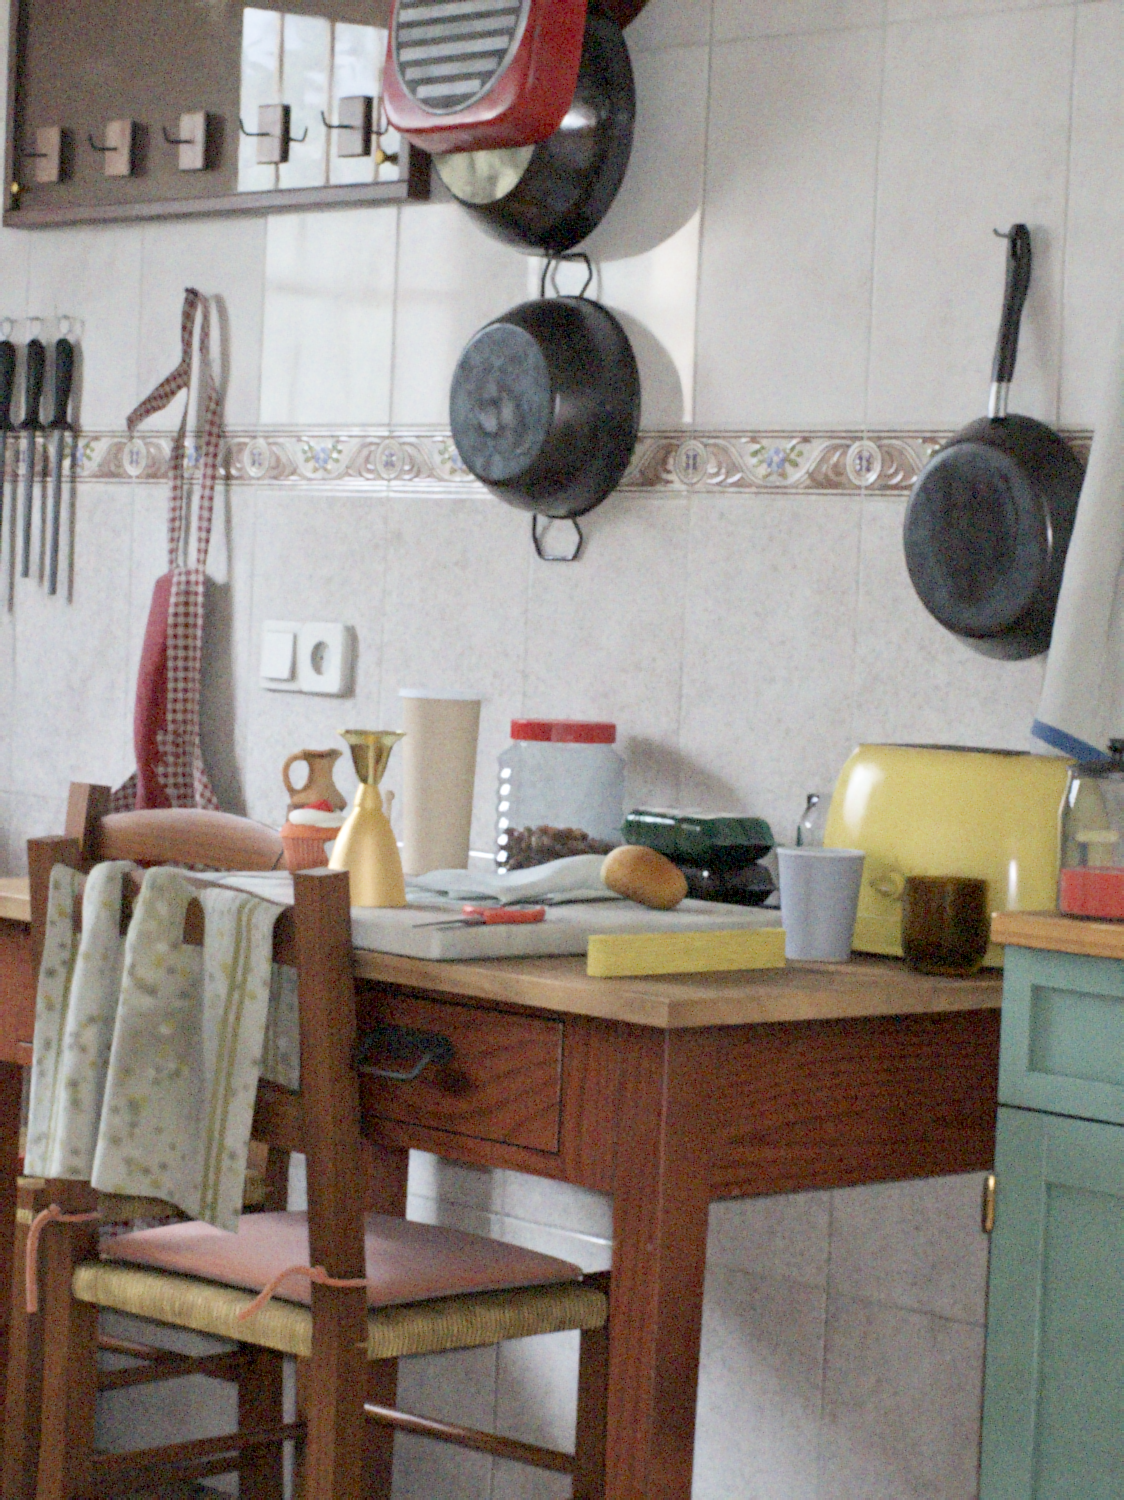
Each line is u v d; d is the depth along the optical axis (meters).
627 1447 3.259
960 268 3.816
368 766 3.609
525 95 4.026
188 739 4.718
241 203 4.637
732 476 4.056
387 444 4.484
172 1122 3.598
